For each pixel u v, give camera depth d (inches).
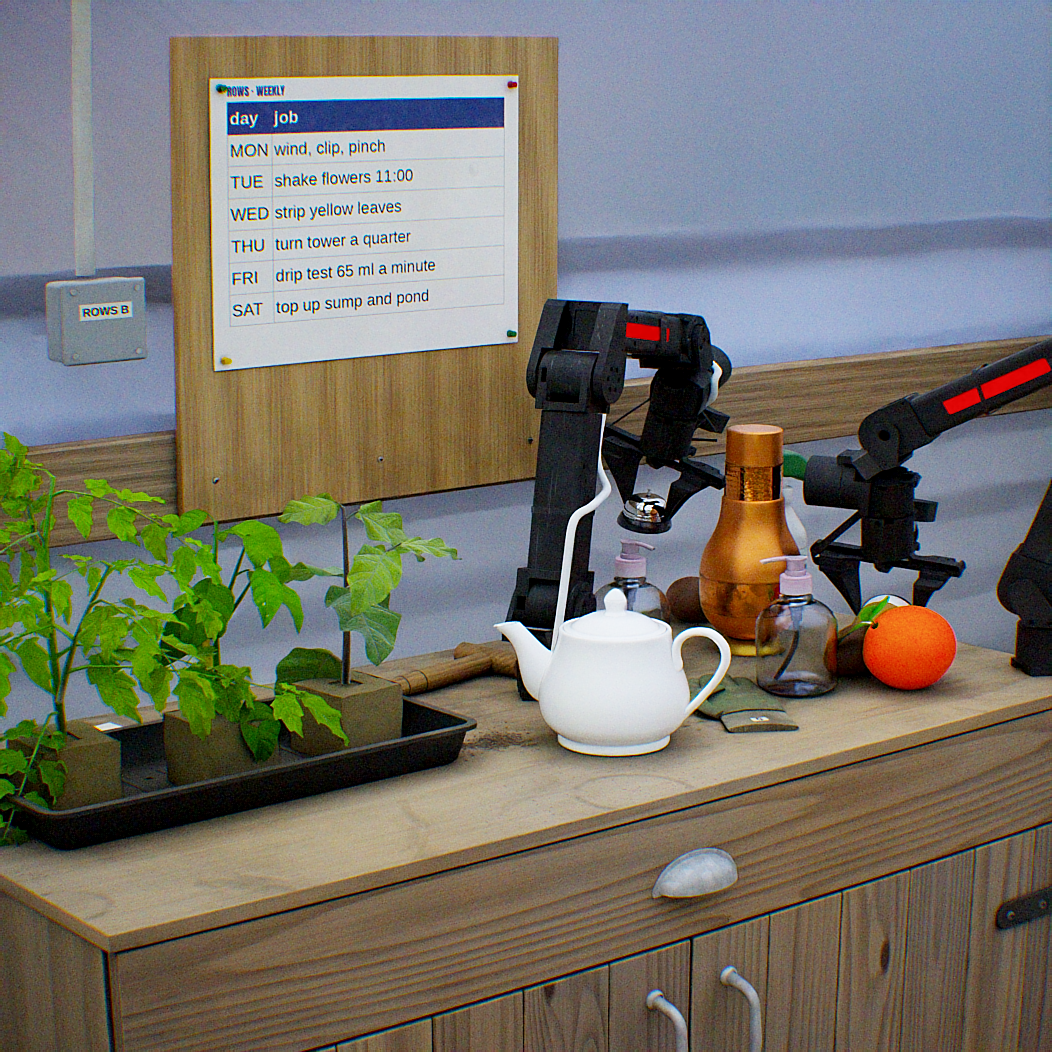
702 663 102.50
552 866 81.28
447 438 105.27
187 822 80.41
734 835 86.84
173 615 75.58
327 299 99.73
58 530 94.14
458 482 106.12
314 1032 75.88
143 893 73.61
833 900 91.14
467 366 105.26
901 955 94.53
